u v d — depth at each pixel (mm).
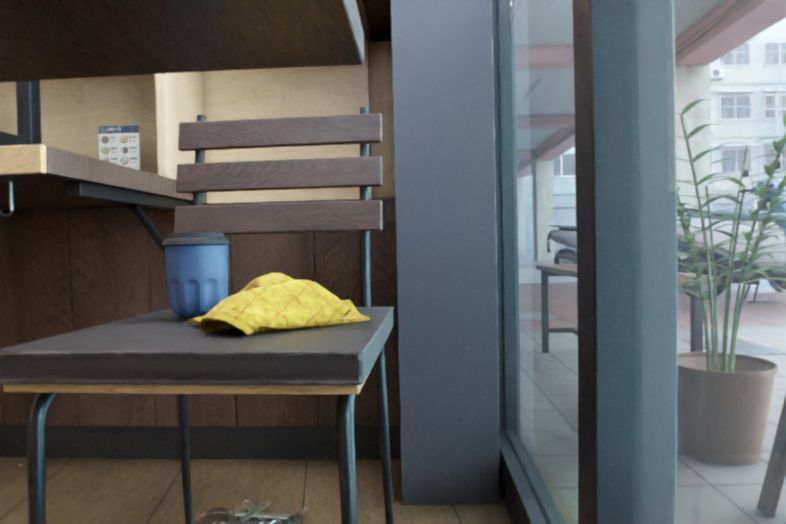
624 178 532
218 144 983
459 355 1197
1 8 356
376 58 1451
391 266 1457
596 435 543
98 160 966
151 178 1164
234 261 1476
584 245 565
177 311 800
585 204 559
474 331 1193
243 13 380
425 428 1206
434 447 1207
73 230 1494
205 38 424
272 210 957
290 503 1234
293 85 1453
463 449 1204
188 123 993
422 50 1177
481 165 1180
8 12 363
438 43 1175
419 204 1189
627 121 530
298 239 1466
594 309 539
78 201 1322
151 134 1476
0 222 1504
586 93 546
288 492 1290
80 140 1485
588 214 550
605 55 529
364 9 1277
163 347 586
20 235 1502
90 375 569
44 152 821
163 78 1235
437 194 1187
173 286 795
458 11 1170
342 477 573
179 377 561
